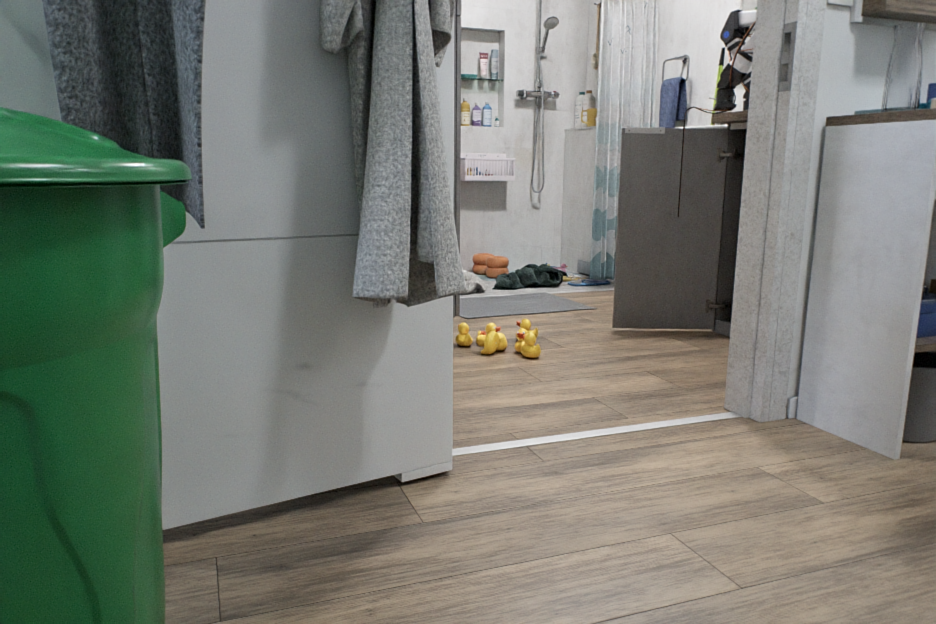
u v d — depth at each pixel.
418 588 1.201
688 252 3.063
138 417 0.735
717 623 1.115
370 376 1.495
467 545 1.340
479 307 3.617
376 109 1.261
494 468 1.686
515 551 1.320
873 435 1.807
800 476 1.655
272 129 1.302
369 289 1.282
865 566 1.280
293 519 1.433
